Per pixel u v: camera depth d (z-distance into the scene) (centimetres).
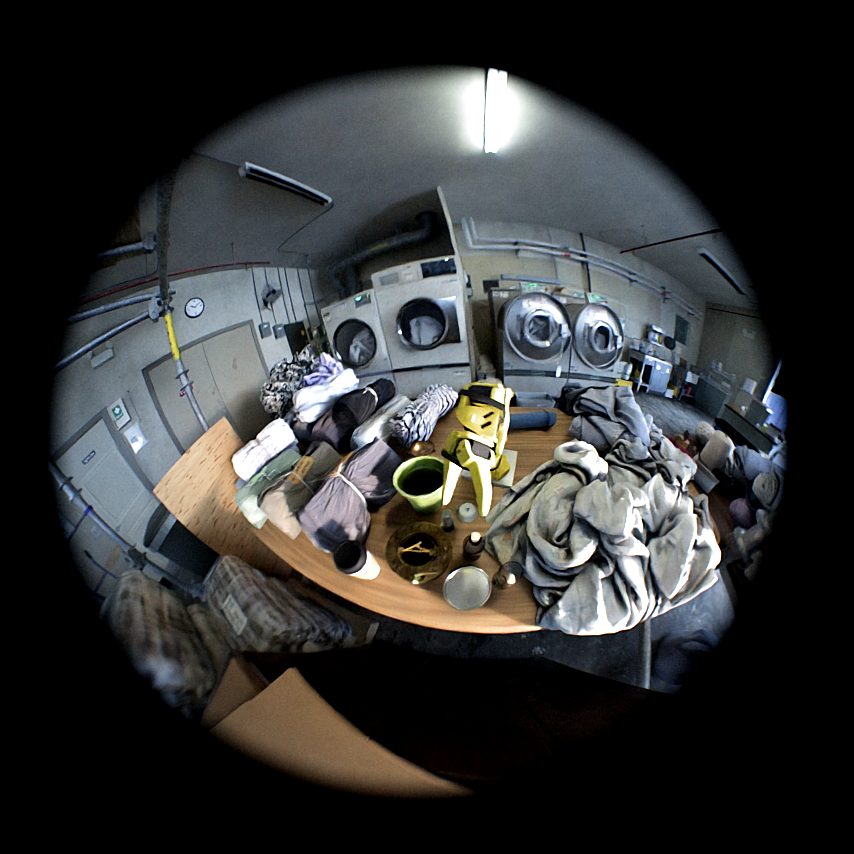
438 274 148.8
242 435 193.1
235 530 62.2
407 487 41.6
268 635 15.3
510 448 53.1
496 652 35.9
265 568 68.4
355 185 57.8
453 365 207.7
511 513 33.0
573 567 17.2
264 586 36.3
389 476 45.4
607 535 15.6
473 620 18.7
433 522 38.4
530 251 173.9
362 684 11.0
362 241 207.2
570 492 25.8
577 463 28.2
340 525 32.5
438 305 168.8
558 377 171.7
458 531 35.2
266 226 63.8
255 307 173.4
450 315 172.3
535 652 27.7
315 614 41.1
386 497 43.5
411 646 47.3
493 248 187.5
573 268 157.2
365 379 254.6
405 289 167.7
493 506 38.4
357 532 34.4
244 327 166.5
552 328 138.8
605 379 144.6
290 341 262.7
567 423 56.4
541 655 24.6
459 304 164.5
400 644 48.6
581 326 124.3
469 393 24.3
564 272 172.4
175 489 31.9
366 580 28.2
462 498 42.3
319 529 30.1
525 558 25.0
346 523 33.4
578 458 28.5
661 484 13.0
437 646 46.0
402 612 22.1
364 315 196.9
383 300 180.7
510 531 32.0
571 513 23.0
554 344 149.9
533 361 169.4
